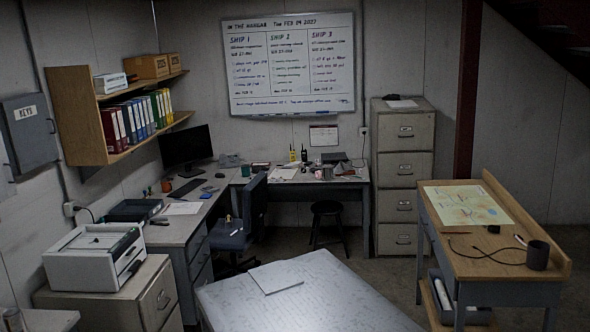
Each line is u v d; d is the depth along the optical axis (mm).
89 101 2505
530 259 1789
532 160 3958
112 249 2316
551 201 4060
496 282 1814
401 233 3652
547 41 3588
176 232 2837
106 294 2304
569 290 3158
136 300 2265
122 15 3372
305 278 2143
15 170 2157
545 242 1801
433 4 3632
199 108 4171
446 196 2588
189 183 3674
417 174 3468
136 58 3322
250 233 3354
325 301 1956
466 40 2630
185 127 4251
